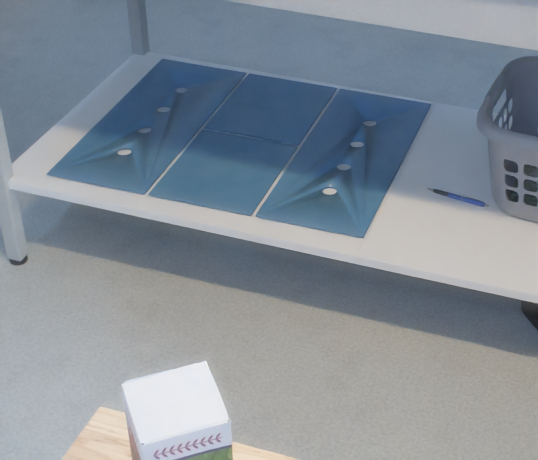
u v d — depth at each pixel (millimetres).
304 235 2145
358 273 2405
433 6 1745
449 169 2356
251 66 3202
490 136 2077
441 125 2510
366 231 2150
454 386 2120
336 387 2110
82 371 2130
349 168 2350
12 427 2004
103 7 3513
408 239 2142
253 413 2048
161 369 2140
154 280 2368
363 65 3224
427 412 2061
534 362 2182
